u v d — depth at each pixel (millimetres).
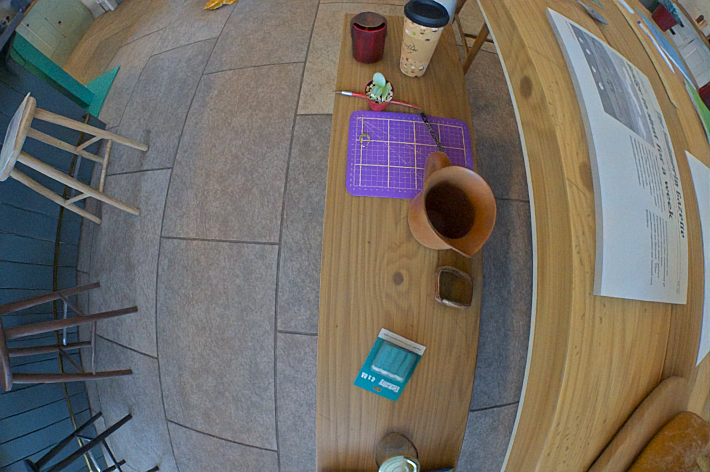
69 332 750
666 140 130
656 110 135
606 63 140
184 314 849
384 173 439
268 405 804
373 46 425
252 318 848
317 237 884
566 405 110
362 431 383
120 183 926
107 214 907
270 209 898
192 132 948
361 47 431
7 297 388
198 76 994
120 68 1046
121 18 1169
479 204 322
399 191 435
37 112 342
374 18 383
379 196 435
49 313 636
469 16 1044
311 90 964
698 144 142
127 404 784
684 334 109
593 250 123
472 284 393
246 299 857
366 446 378
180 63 1015
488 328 836
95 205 915
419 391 393
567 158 131
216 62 1004
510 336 829
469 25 1031
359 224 431
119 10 1206
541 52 145
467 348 401
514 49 163
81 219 881
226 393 809
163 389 804
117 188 923
